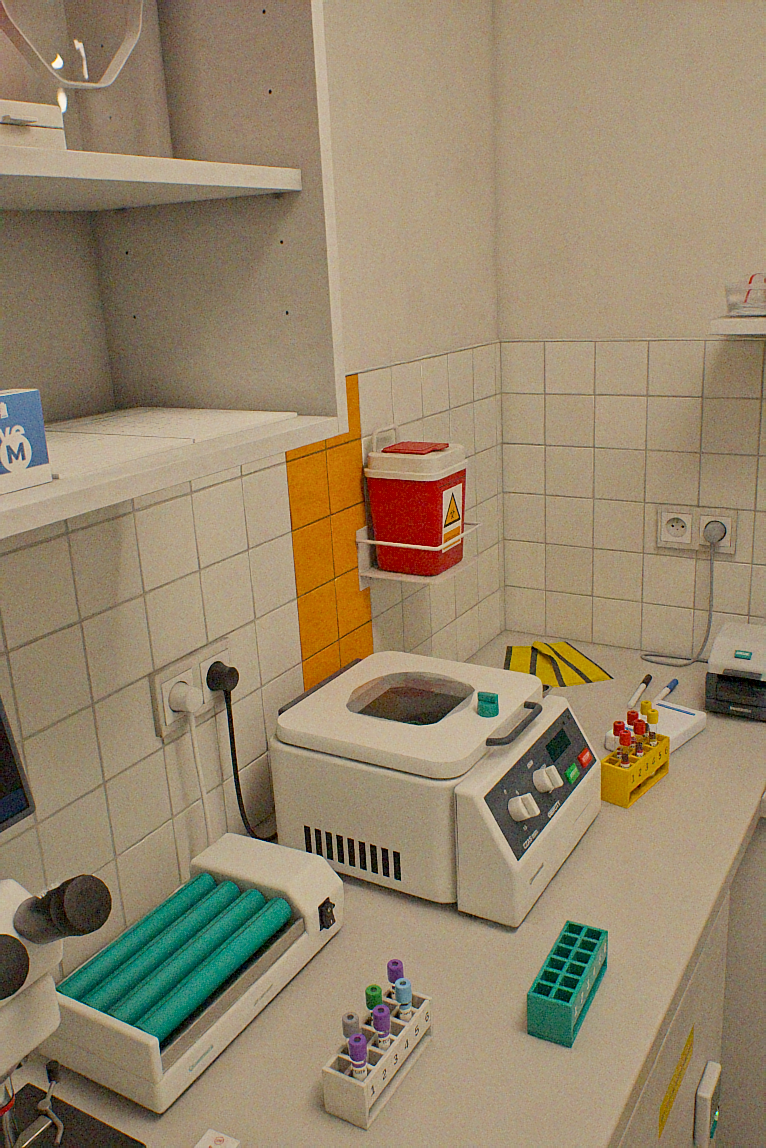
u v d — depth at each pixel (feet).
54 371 3.378
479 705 4.195
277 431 2.928
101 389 3.565
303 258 3.054
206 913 3.660
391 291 5.290
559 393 6.337
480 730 4.083
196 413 3.293
